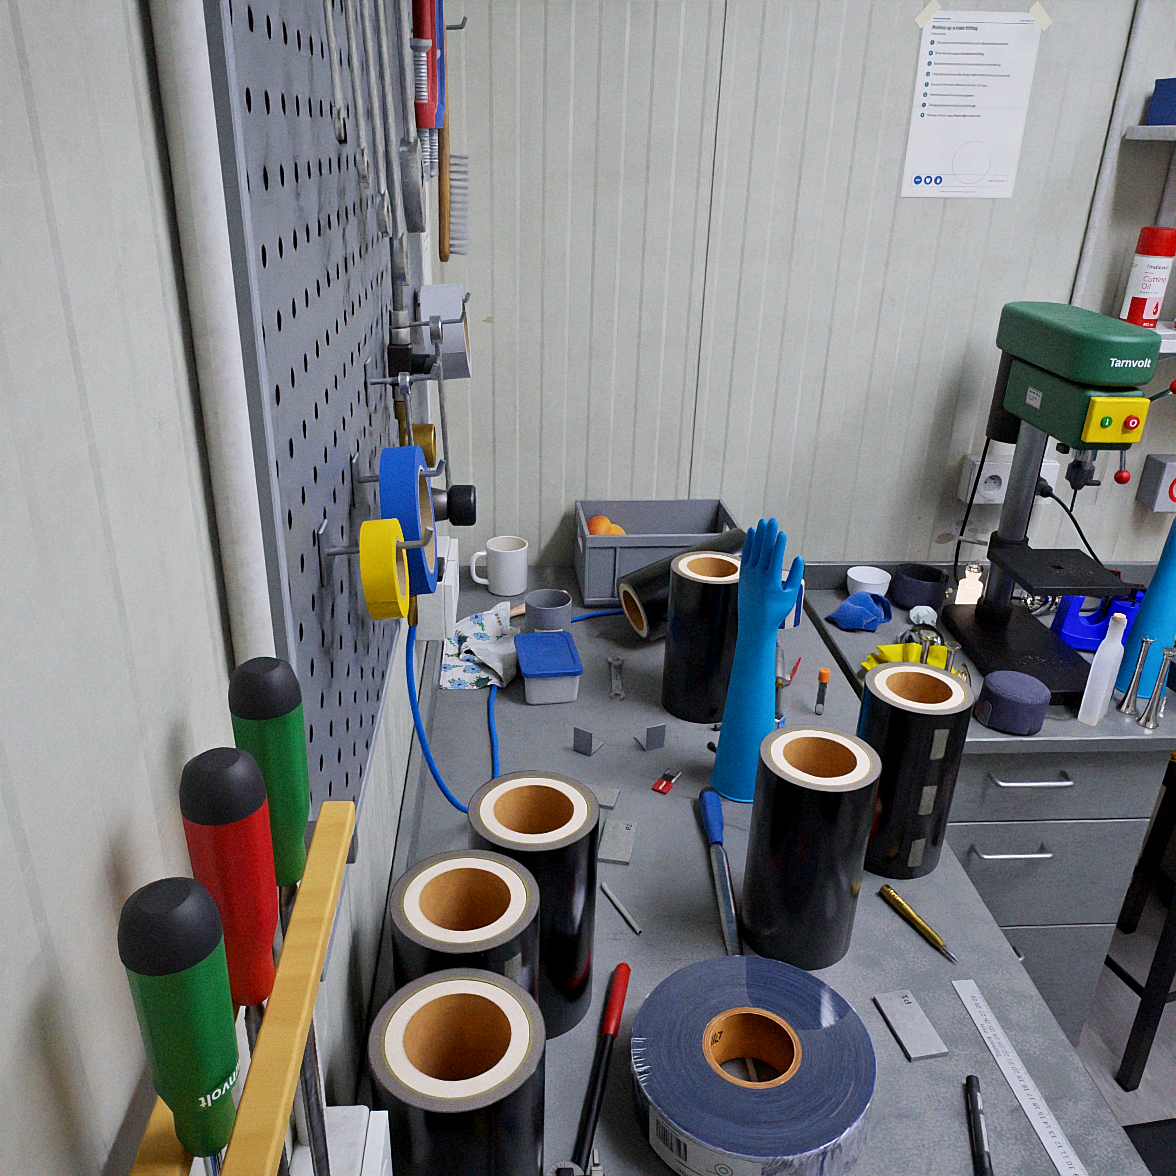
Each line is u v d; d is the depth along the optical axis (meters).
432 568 0.769
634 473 2.017
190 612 0.424
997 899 1.803
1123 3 1.726
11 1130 0.271
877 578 2.096
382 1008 0.731
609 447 1.991
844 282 1.890
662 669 1.693
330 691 0.643
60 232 0.302
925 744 1.147
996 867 1.772
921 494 2.081
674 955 1.104
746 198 1.815
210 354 0.417
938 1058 0.990
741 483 2.042
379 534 0.601
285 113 0.517
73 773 0.310
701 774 1.418
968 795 1.700
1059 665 1.792
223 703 0.473
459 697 1.590
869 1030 1.018
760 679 1.299
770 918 1.078
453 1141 0.667
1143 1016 1.973
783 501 2.065
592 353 1.911
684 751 1.470
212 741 0.455
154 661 0.381
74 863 0.311
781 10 1.694
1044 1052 1.000
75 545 0.312
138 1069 0.364
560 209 1.800
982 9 1.715
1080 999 1.925
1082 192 1.852
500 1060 0.694
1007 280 1.910
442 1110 0.656
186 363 0.420
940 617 2.029
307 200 0.573
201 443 0.440
